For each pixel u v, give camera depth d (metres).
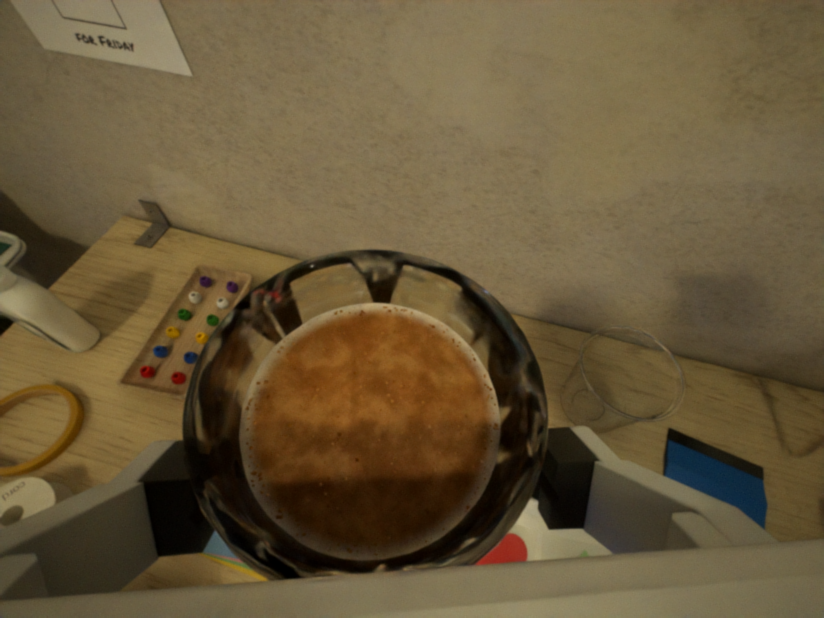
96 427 0.381
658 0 0.222
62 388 0.389
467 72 0.279
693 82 0.250
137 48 0.325
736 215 0.317
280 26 0.285
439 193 0.373
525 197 0.353
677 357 0.480
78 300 0.455
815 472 0.416
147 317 0.450
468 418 0.108
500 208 0.370
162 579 0.322
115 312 0.450
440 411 0.107
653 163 0.299
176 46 0.316
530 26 0.247
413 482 0.098
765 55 0.231
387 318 0.118
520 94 0.282
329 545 0.089
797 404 0.458
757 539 0.061
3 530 0.059
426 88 0.295
